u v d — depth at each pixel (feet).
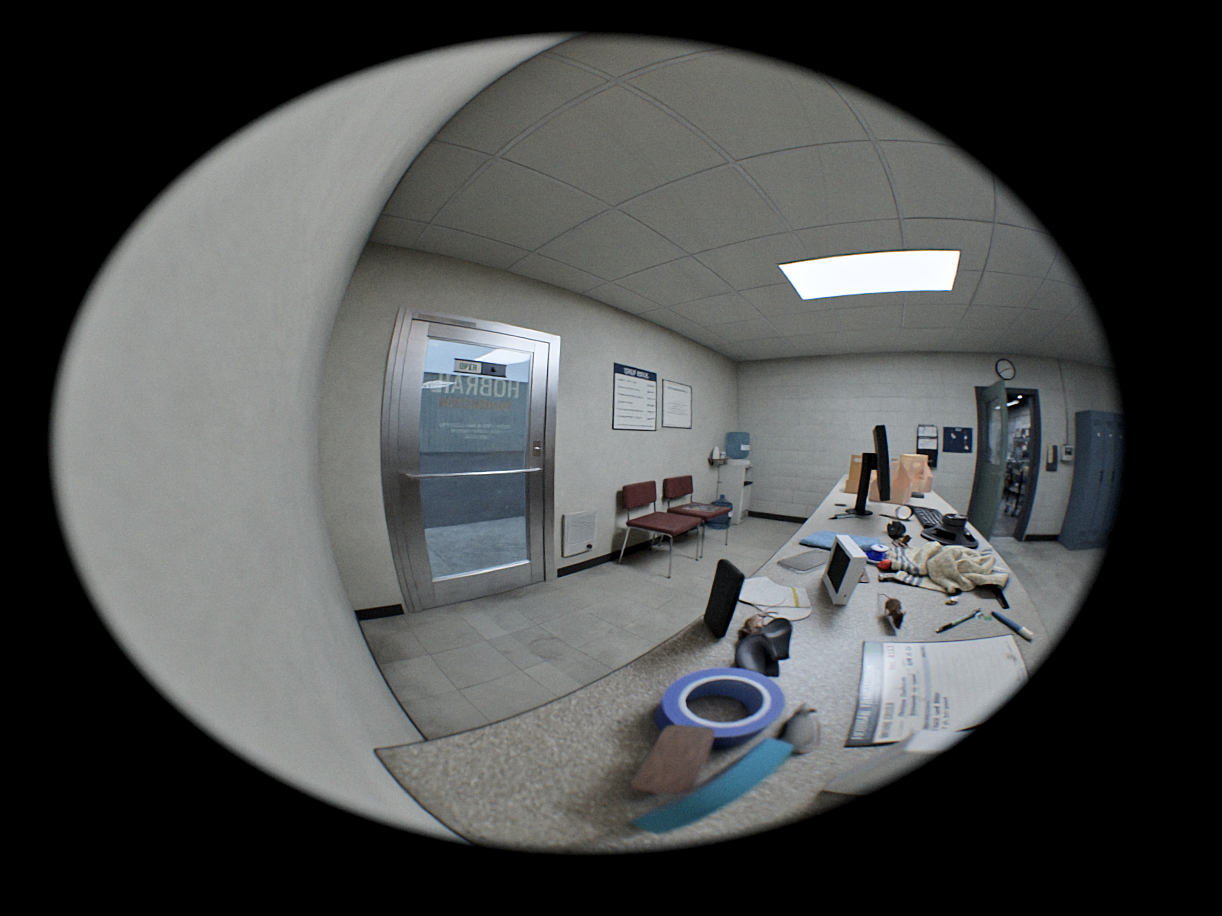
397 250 4.044
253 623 0.287
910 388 7.729
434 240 4.050
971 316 3.522
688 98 0.795
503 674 3.180
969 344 5.032
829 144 0.949
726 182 2.416
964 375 5.925
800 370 10.946
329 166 0.257
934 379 6.936
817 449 10.609
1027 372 3.506
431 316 4.730
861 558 1.193
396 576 4.527
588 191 2.966
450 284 4.881
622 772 0.328
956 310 3.661
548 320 6.414
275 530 0.764
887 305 4.900
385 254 3.924
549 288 6.347
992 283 1.854
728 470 11.647
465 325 5.175
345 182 0.470
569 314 6.776
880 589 1.248
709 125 1.261
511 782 0.257
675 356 9.640
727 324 8.430
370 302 4.007
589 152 2.051
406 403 4.690
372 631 3.682
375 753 0.257
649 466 8.937
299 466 1.673
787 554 2.121
